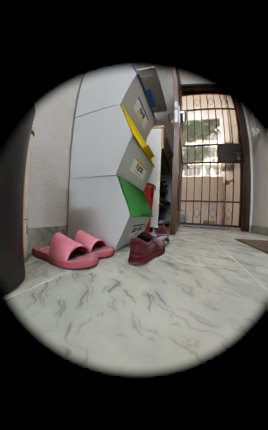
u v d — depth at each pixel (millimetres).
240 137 1635
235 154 1672
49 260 359
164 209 1770
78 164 551
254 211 1460
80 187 549
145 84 1303
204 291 254
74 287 250
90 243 437
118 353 123
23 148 221
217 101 2448
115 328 159
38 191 450
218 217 3004
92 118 525
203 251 572
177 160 995
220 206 2984
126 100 498
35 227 448
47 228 487
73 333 143
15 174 208
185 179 3222
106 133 503
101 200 518
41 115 414
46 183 478
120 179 497
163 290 258
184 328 161
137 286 270
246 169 1517
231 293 241
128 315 185
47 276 281
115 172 492
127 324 168
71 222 568
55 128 483
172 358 118
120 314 187
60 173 534
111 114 494
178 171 1039
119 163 486
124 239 552
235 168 2119
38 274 284
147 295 239
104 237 518
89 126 530
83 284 264
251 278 301
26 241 351
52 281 262
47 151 466
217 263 419
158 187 1105
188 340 141
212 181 3024
